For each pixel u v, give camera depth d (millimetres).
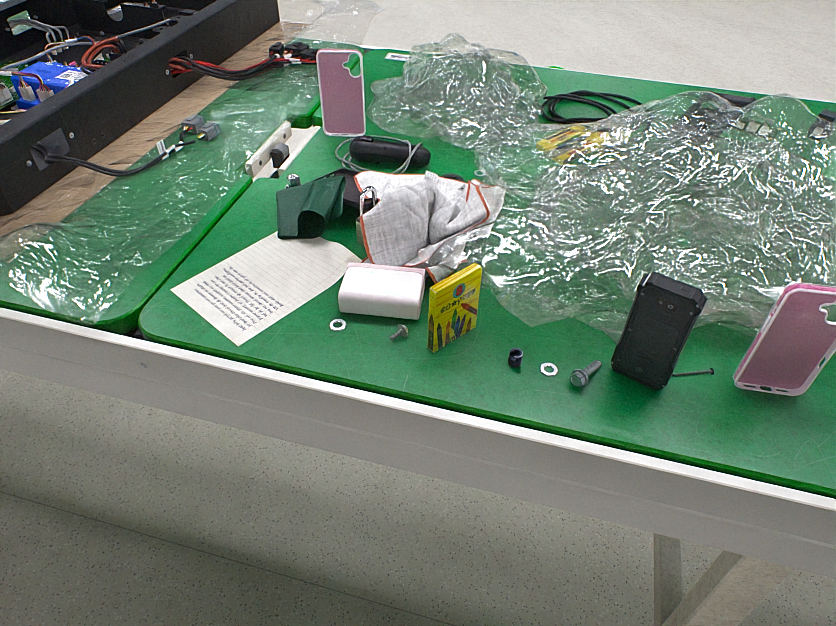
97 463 1511
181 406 791
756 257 859
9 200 888
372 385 682
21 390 1672
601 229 901
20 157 890
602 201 955
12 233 867
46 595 1281
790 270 839
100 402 1647
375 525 1405
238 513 1421
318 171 1007
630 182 997
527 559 1353
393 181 867
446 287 659
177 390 766
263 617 1256
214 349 717
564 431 643
